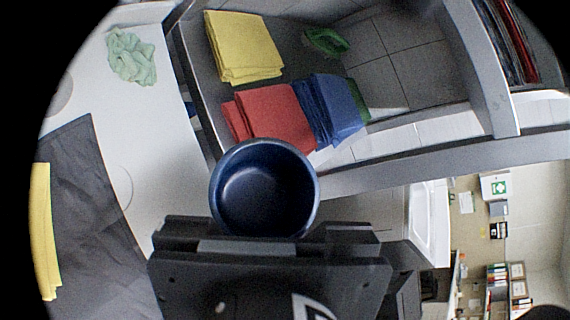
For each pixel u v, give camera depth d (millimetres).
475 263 3405
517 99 521
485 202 2975
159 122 313
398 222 1265
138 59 255
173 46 449
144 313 263
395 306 1770
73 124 197
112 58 222
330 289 107
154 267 89
